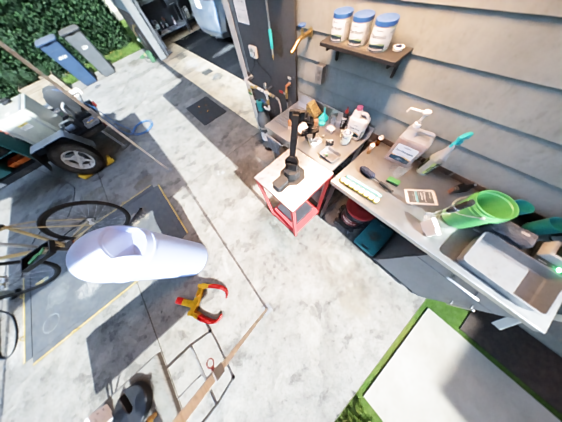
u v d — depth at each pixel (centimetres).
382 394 120.2
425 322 134.1
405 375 122.7
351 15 75.8
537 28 50.6
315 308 150.0
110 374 150.9
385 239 163.5
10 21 413.0
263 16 117.4
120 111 363.8
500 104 65.7
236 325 153.3
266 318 152.2
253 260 177.3
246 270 173.8
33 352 168.9
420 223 88.3
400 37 74.0
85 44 404.2
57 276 188.4
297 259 171.1
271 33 118.6
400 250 123.4
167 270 134.1
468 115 75.0
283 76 142.9
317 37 101.6
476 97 69.2
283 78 144.6
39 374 159.5
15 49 428.3
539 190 74.0
